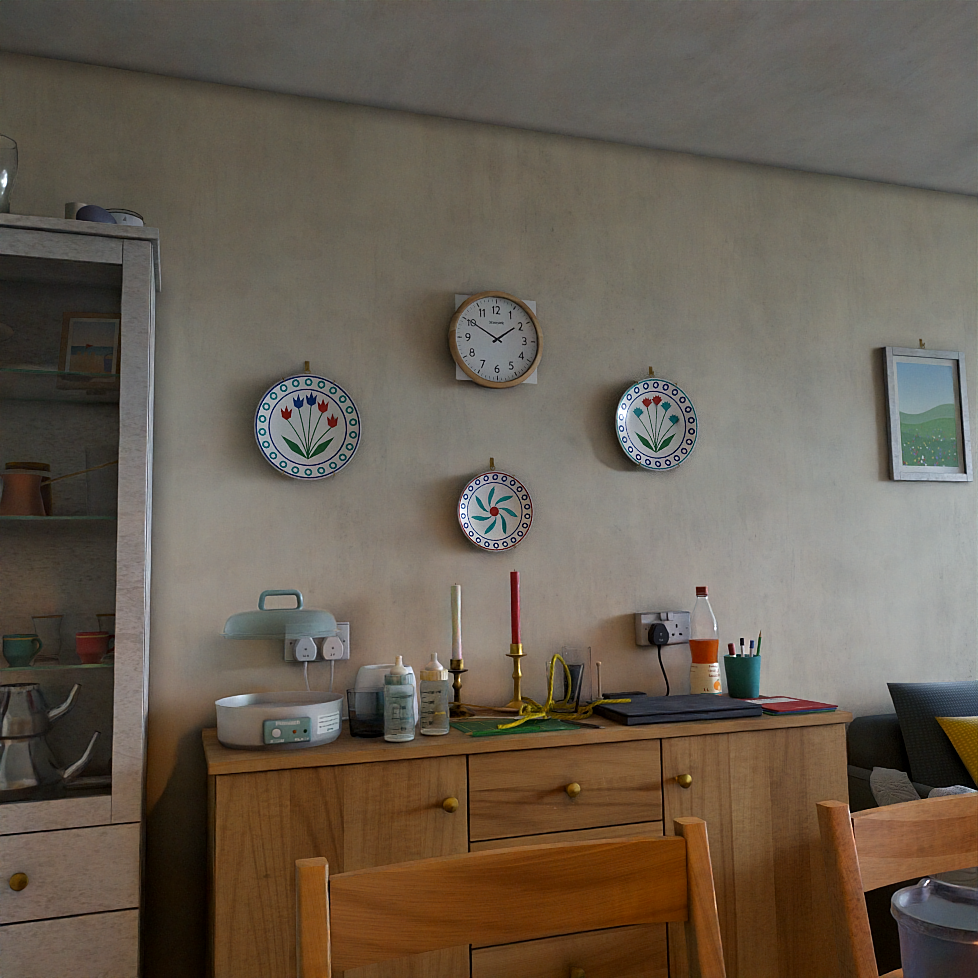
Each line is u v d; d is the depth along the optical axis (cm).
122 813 166.6
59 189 205.8
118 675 168.6
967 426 281.8
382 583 220.7
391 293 228.5
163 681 202.9
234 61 210.4
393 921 80.2
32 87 206.1
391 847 174.6
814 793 205.7
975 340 288.7
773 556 256.9
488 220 238.9
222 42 203.0
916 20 199.5
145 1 188.2
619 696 226.6
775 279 266.3
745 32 202.8
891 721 249.8
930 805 100.4
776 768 203.2
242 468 212.8
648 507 245.8
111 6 189.6
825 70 218.8
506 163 242.1
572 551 237.4
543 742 185.1
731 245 262.5
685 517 249.1
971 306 289.5
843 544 264.9
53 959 160.8
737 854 198.0
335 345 222.6
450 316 232.9
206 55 207.8
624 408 243.8
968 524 280.5
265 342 217.3
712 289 259.0
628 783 191.5
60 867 162.6
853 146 258.2
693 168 260.9
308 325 221.0
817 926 202.7
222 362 213.6
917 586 272.0
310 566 215.6
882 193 282.3
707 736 198.5
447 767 179.5
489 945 178.8
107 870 164.9
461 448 230.4
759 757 202.1
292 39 202.3
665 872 87.6
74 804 164.3
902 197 284.7
